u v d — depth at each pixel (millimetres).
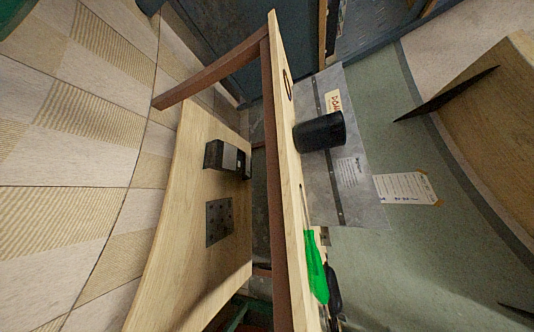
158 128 587
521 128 466
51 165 389
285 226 208
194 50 875
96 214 423
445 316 529
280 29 700
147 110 569
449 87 600
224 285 590
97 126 454
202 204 544
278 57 314
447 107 612
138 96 556
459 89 550
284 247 212
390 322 566
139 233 486
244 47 391
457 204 565
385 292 582
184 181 492
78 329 403
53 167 390
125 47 569
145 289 376
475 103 537
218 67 431
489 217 539
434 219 574
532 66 446
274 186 246
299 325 174
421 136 650
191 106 582
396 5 839
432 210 581
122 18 592
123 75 537
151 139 557
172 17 792
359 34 890
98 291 421
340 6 675
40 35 436
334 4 655
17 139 372
